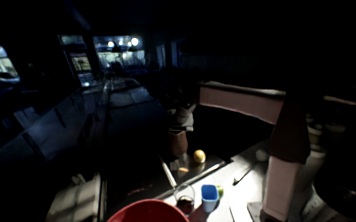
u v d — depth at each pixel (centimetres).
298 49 136.9
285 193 26.7
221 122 243.2
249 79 232.7
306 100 145.2
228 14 236.3
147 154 77.8
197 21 321.8
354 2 110.4
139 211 36.6
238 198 49.1
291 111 19.1
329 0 123.5
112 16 525.6
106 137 101.6
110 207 49.4
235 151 198.7
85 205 48.9
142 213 37.0
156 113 134.7
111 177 62.8
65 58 574.4
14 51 486.1
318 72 145.3
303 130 18.9
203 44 325.2
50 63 553.0
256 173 59.2
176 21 445.8
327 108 85.9
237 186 53.9
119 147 85.0
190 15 340.9
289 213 42.8
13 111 163.6
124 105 163.8
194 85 31.9
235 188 53.1
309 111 121.5
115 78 417.2
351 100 66.9
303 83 161.3
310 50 128.1
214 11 263.6
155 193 54.5
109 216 46.3
